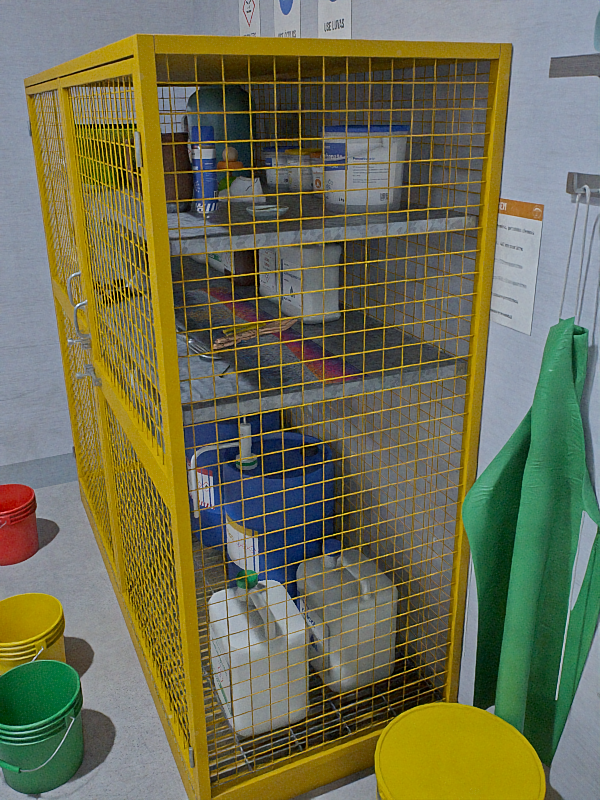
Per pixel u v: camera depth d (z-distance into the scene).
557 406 1.471
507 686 1.678
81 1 3.113
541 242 1.542
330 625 2.159
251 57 1.661
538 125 1.496
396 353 1.864
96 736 2.255
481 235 1.664
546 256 1.535
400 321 2.109
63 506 3.566
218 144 2.346
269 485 2.358
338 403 2.577
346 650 2.175
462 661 2.099
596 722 1.625
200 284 2.623
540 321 1.583
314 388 1.640
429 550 2.168
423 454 2.111
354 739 2.044
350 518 2.640
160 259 1.367
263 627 2.050
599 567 1.531
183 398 1.594
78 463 3.491
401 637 2.424
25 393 3.557
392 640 2.252
